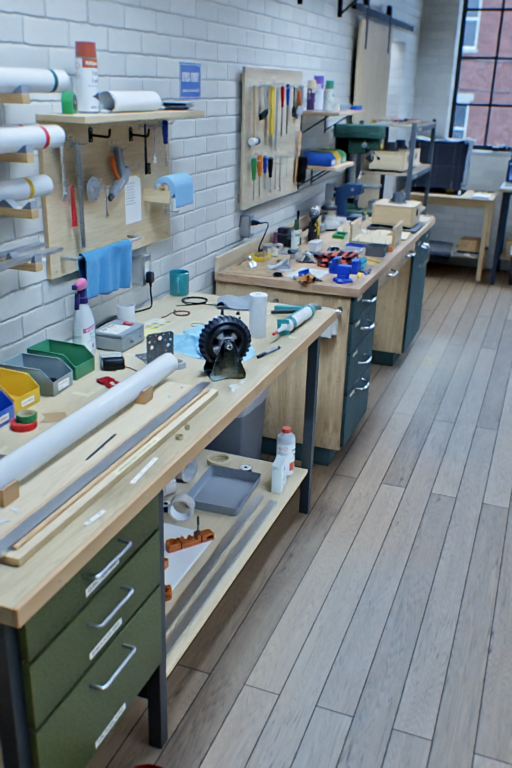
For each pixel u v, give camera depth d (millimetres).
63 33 2297
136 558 1743
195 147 3250
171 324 2784
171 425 1926
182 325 2776
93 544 1479
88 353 2314
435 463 3800
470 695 2352
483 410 4446
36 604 1324
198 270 3475
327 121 5004
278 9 3889
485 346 5556
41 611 1402
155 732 2112
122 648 1748
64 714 1543
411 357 5282
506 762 2121
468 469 3750
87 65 2275
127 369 2340
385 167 5433
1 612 1288
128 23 2618
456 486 3586
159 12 2799
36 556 1415
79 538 1475
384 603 2758
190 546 2666
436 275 7619
